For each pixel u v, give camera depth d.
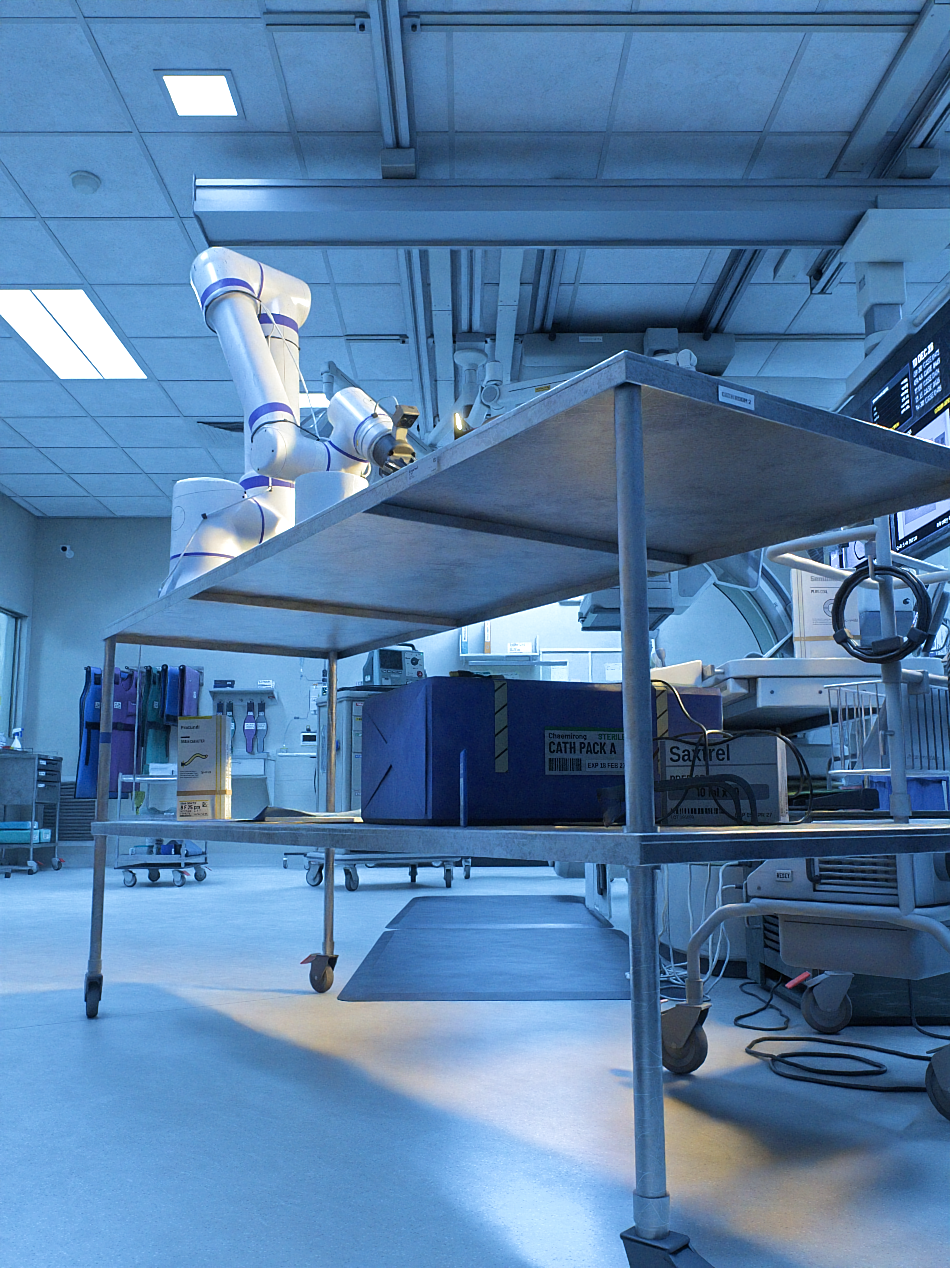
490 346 6.033
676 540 1.668
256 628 2.447
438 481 1.363
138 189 4.496
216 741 2.454
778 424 1.167
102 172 4.374
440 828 1.238
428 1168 1.361
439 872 7.907
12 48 3.662
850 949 1.733
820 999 2.158
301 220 4.167
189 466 8.099
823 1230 1.154
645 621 0.978
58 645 9.313
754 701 2.512
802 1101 1.663
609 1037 2.139
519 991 2.616
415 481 1.308
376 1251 1.105
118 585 9.399
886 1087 1.719
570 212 4.085
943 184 4.120
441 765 1.404
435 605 2.185
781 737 1.360
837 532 1.771
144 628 2.439
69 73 3.788
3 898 5.711
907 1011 2.228
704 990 2.688
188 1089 1.755
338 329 5.811
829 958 1.757
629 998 2.565
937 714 1.848
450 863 6.373
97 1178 1.330
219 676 9.282
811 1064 1.904
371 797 1.636
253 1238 1.140
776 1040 2.103
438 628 2.352
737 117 4.049
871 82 3.857
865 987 2.234
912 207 4.057
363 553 1.741
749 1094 1.706
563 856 1.017
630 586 0.981
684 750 1.402
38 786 8.149
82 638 9.324
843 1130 1.512
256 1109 1.635
